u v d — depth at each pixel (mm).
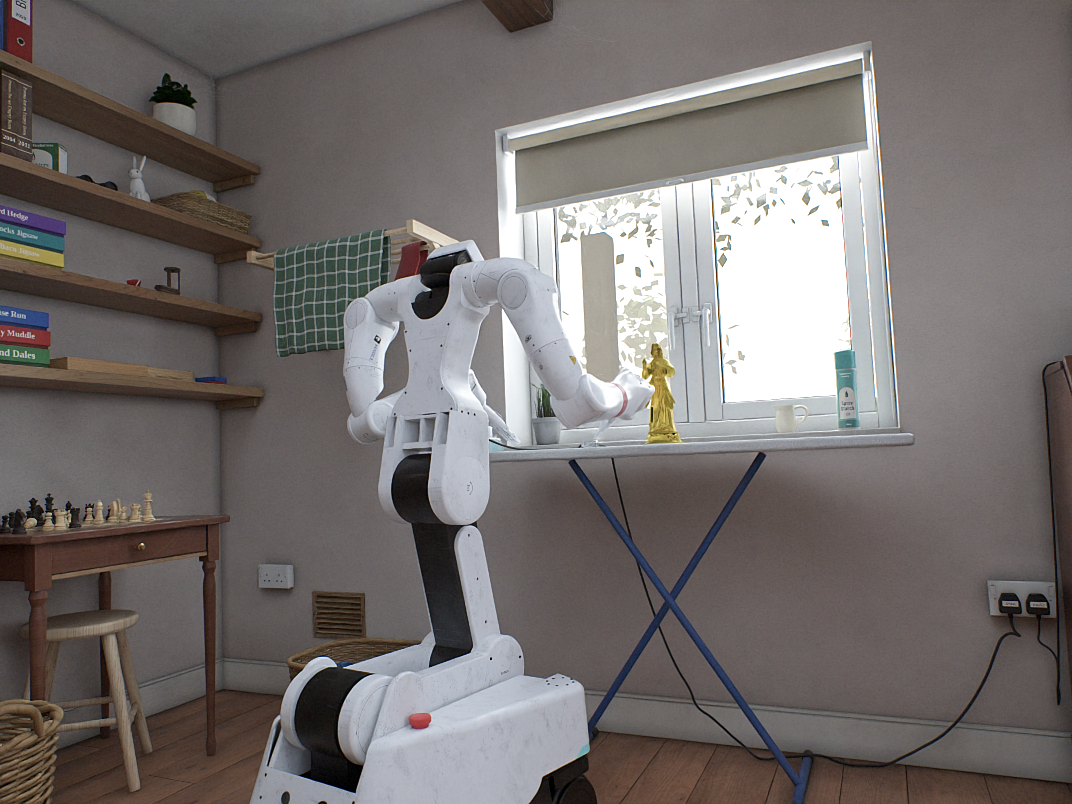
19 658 2363
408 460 1681
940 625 2052
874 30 2187
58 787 2141
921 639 2068
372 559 2802
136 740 2498
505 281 1605
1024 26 2036
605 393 1595
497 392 2625
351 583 2835
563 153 2661
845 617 2148
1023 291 2009
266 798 1417
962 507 2043
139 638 2742
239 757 2310
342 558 2857
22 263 2210
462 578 1659
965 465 2045
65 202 2495
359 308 1850
